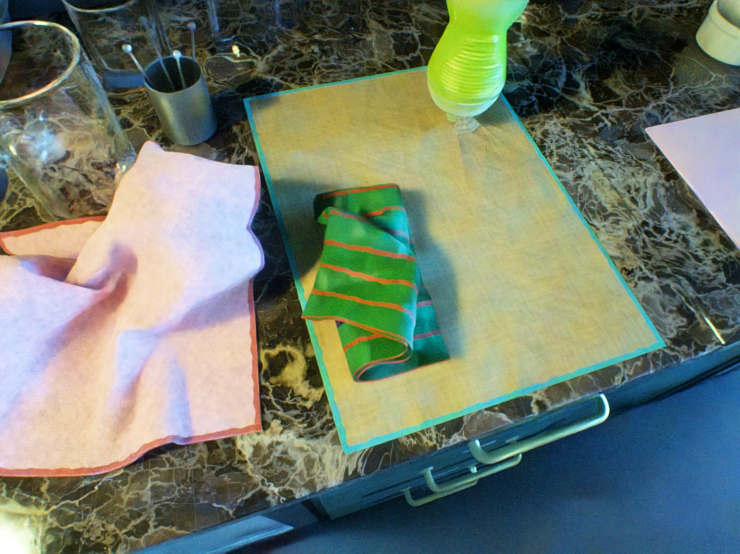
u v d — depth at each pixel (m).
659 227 0.458
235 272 0.357
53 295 0.330
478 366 0.379
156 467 0.332
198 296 0.346
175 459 0.335
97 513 0.315
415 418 0.357
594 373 0.382
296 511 0.687
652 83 0.563
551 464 1.227
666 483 1.217
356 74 0.542
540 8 0.626
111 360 0.343
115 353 0.343
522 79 0.553
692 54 0.597
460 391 0.369
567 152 0.500
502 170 0.481
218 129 0.490
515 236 0.442
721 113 0.540
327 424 0.352
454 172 0.476
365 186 0.462
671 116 0.537
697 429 1.289
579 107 0.535
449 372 0.376
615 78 0.564
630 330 0.402
